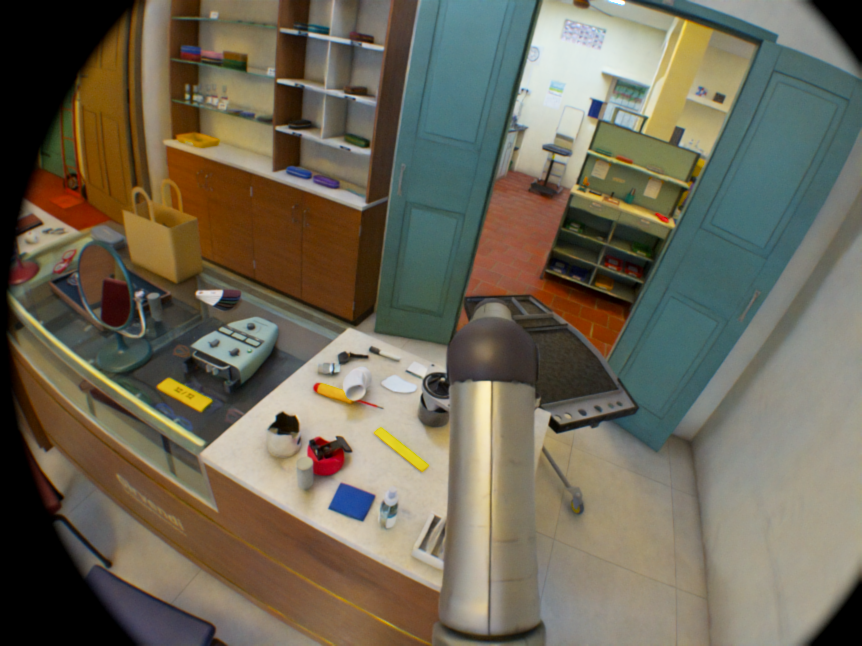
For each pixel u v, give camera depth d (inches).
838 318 60.40
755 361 82.90
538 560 65.75
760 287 69.73
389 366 44.45
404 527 30.01
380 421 37.90
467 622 12.35
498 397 14.75
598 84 270.02
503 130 81.85
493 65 72.95
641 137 136.26
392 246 92.77
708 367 80.00
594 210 140.04
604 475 84.35
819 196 59.63
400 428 37.77
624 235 153.70
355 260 93.69
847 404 51.80
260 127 98.16
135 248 46.92
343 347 45.26
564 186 310.21
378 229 97.37
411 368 44.90
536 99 287.89
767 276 68.46
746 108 63.04
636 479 85.28
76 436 44.54
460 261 94.97
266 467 31.18
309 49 84.79
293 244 97.71
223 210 100.46
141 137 100.78
